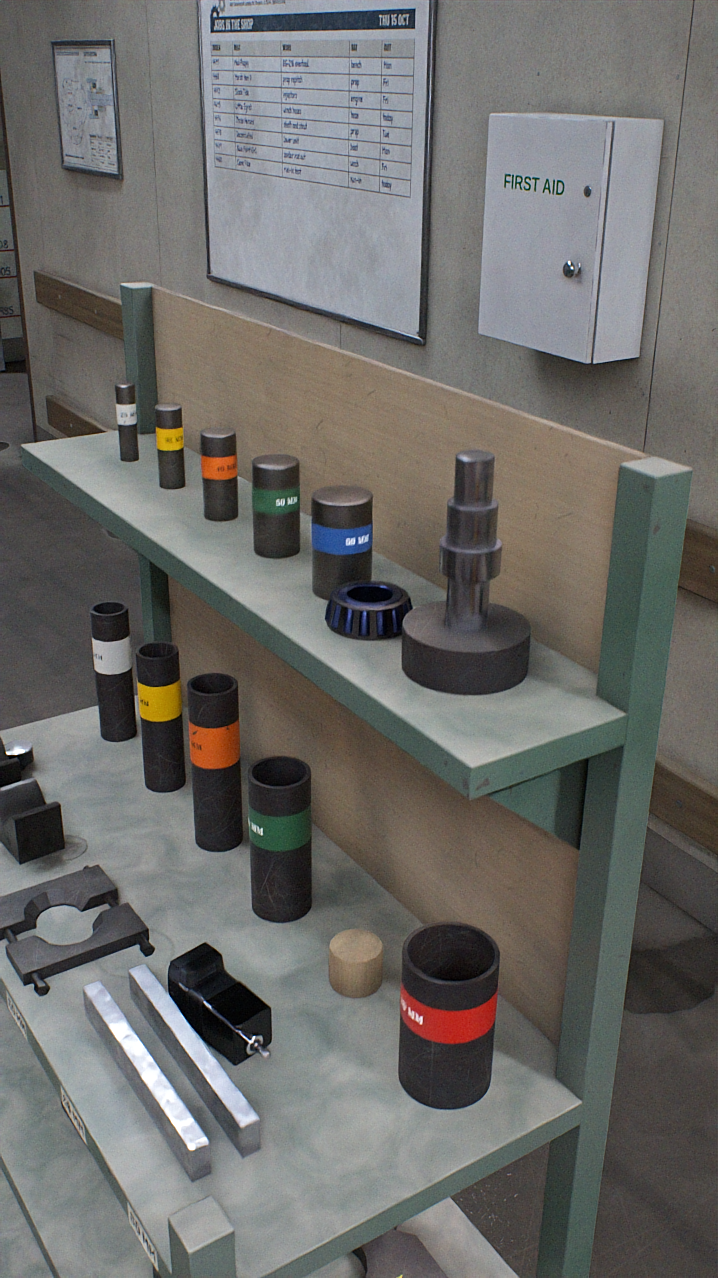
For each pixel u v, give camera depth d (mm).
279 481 1273
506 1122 1160
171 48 4041
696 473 2551
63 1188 1546
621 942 1120
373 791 1453
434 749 965
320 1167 1110
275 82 3546
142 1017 1281
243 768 1733
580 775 1093
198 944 1387
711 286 2412
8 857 1533
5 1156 1590
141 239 4562
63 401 5630
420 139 3052
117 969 1348
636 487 940
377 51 3118
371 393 1269
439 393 1171
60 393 5664
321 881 1497
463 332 3092
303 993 1317
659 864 2918
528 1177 2186
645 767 1044
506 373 2988
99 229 4868
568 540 1062
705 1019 2553
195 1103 1176
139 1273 1440
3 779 1615
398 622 1127
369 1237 1073
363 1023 1277
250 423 1507
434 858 1370
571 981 1155
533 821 1080
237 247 3949
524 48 2694
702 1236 2080
